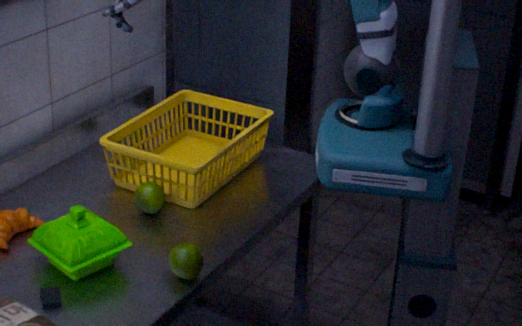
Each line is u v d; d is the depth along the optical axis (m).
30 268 1.783
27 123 2.138
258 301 3.154
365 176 1.622
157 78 2.612
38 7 2.067
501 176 3.687
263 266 3.366
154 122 2.489
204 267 1.821
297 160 2.307
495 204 3.913
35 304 1.671
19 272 1.767
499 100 3.556
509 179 3.666
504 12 3.409
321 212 3.775
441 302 1.802
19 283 1.732
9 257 1.816
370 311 3.128
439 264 1.761
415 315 1.825
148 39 2.517
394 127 1.749
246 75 3.980
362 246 3.534
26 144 2.154
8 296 1.652
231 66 4.003
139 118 2.192
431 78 1.528
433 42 1.502
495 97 3.560
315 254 3.463
